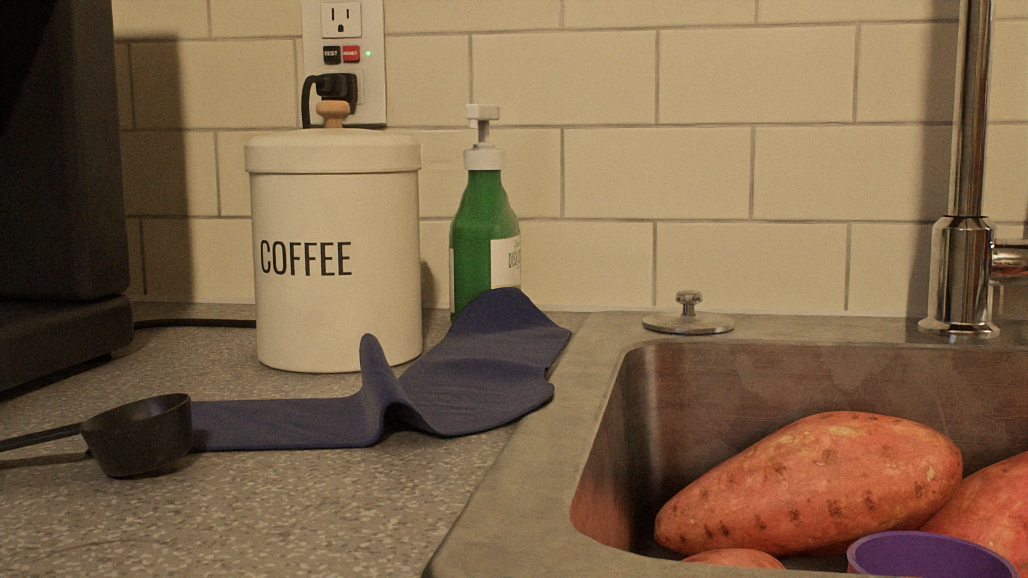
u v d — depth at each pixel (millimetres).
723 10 757
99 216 609
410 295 621
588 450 448
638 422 671
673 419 689
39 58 580
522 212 808
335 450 450
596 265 804
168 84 845
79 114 588
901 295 766
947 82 737
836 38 746
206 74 837
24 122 588
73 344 586
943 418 662
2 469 426
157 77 845
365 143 581
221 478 413
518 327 723
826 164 761
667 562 323
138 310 827
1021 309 752
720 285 789
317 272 586
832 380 673
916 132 746
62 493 397
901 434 603
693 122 774
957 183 681
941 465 588
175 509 379
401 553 337
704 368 687
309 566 327
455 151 810
